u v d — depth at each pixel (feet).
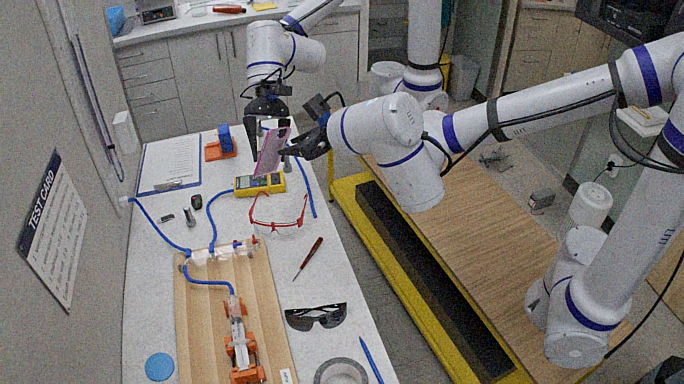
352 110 2.434
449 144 2.650
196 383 2.433
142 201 3.890
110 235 3.030
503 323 3.470
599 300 2.253
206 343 2.676
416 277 5.393
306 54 3.468
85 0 2.910
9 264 1.488
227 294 3.010
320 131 2.579
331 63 8.464
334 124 2.511
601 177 6.831
